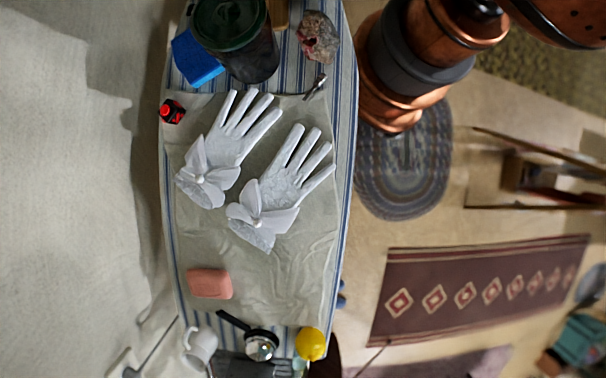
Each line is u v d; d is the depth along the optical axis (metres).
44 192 0.205
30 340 0.163
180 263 0.403
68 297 0.234
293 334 0.429
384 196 1.224
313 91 0.322
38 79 0.174
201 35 0.185
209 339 0.396
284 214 0.353
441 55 0.411
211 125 0.349
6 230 0.153
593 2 0.091
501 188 1.160
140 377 0.320
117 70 0.311
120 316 0.345
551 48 0.940
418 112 0.880
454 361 1.501
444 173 1.180
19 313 0.157
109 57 0.284
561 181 1.137
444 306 1.369
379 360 1.498
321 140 0.347
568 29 0.129
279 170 0.348
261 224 0.349
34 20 0.147
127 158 0.380
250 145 0.342
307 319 0.417
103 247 0.320
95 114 0.283
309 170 0.347
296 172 0.349
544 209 0.641
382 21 0.472
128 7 0.289
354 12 1.023
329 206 0.368
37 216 0.195
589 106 0.991
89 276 0.282
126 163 0.378
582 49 0.144
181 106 0.332
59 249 0.228
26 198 0.179
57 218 0.227
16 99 0.153
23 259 0.172
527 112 1.063
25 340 0.157
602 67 0.910
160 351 0.466
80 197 0.270
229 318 0.412
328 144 0.340
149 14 0.350
